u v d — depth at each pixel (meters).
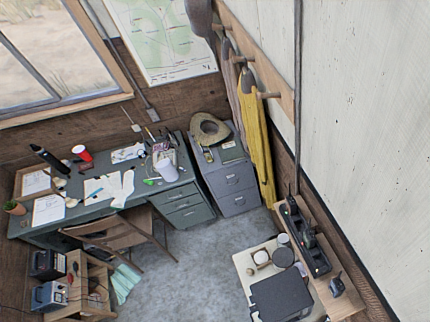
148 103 1.917
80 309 1.720
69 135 1.870
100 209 1.763
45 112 1.684
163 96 1.921
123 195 1.798
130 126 2.002
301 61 0.644
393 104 0.404
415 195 0.438
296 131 0.840
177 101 1.995
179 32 1.633
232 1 0.995
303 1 0.531
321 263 0.973
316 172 0.854
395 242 0.557
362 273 0.807
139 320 2.081
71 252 1.939
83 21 1.407
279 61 0.782
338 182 0.718
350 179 0.642
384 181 0.508
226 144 2.087
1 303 1.400
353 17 0.413
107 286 2.120
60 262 1.829
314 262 0.941
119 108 1.861
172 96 1.948
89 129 1.893
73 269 1.842
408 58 0.345
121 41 1.553
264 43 0.844
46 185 1.843
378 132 0.466
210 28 1.212
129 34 1.538
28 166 1.928
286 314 0.926
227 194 2.283
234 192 2.301
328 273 0.967
